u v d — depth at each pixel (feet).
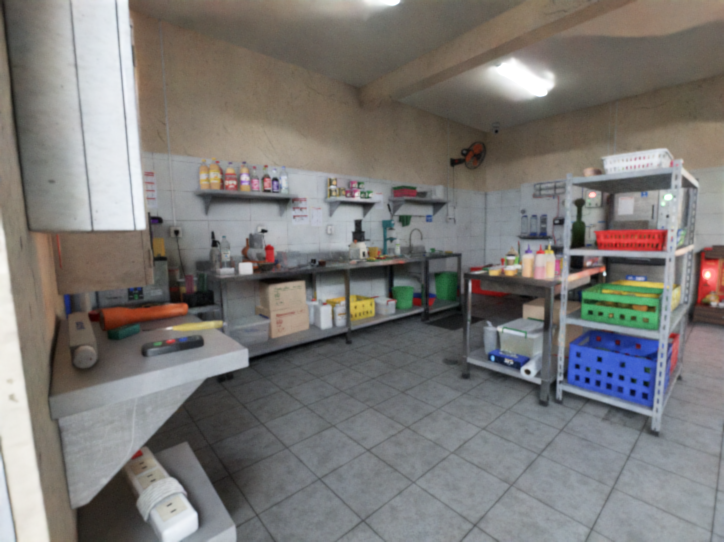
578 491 4.578
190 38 9.229
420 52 10.696
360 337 11.654
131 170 1.420
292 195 10.735
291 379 8.398
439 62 10.364
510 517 4.197
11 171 1.014
